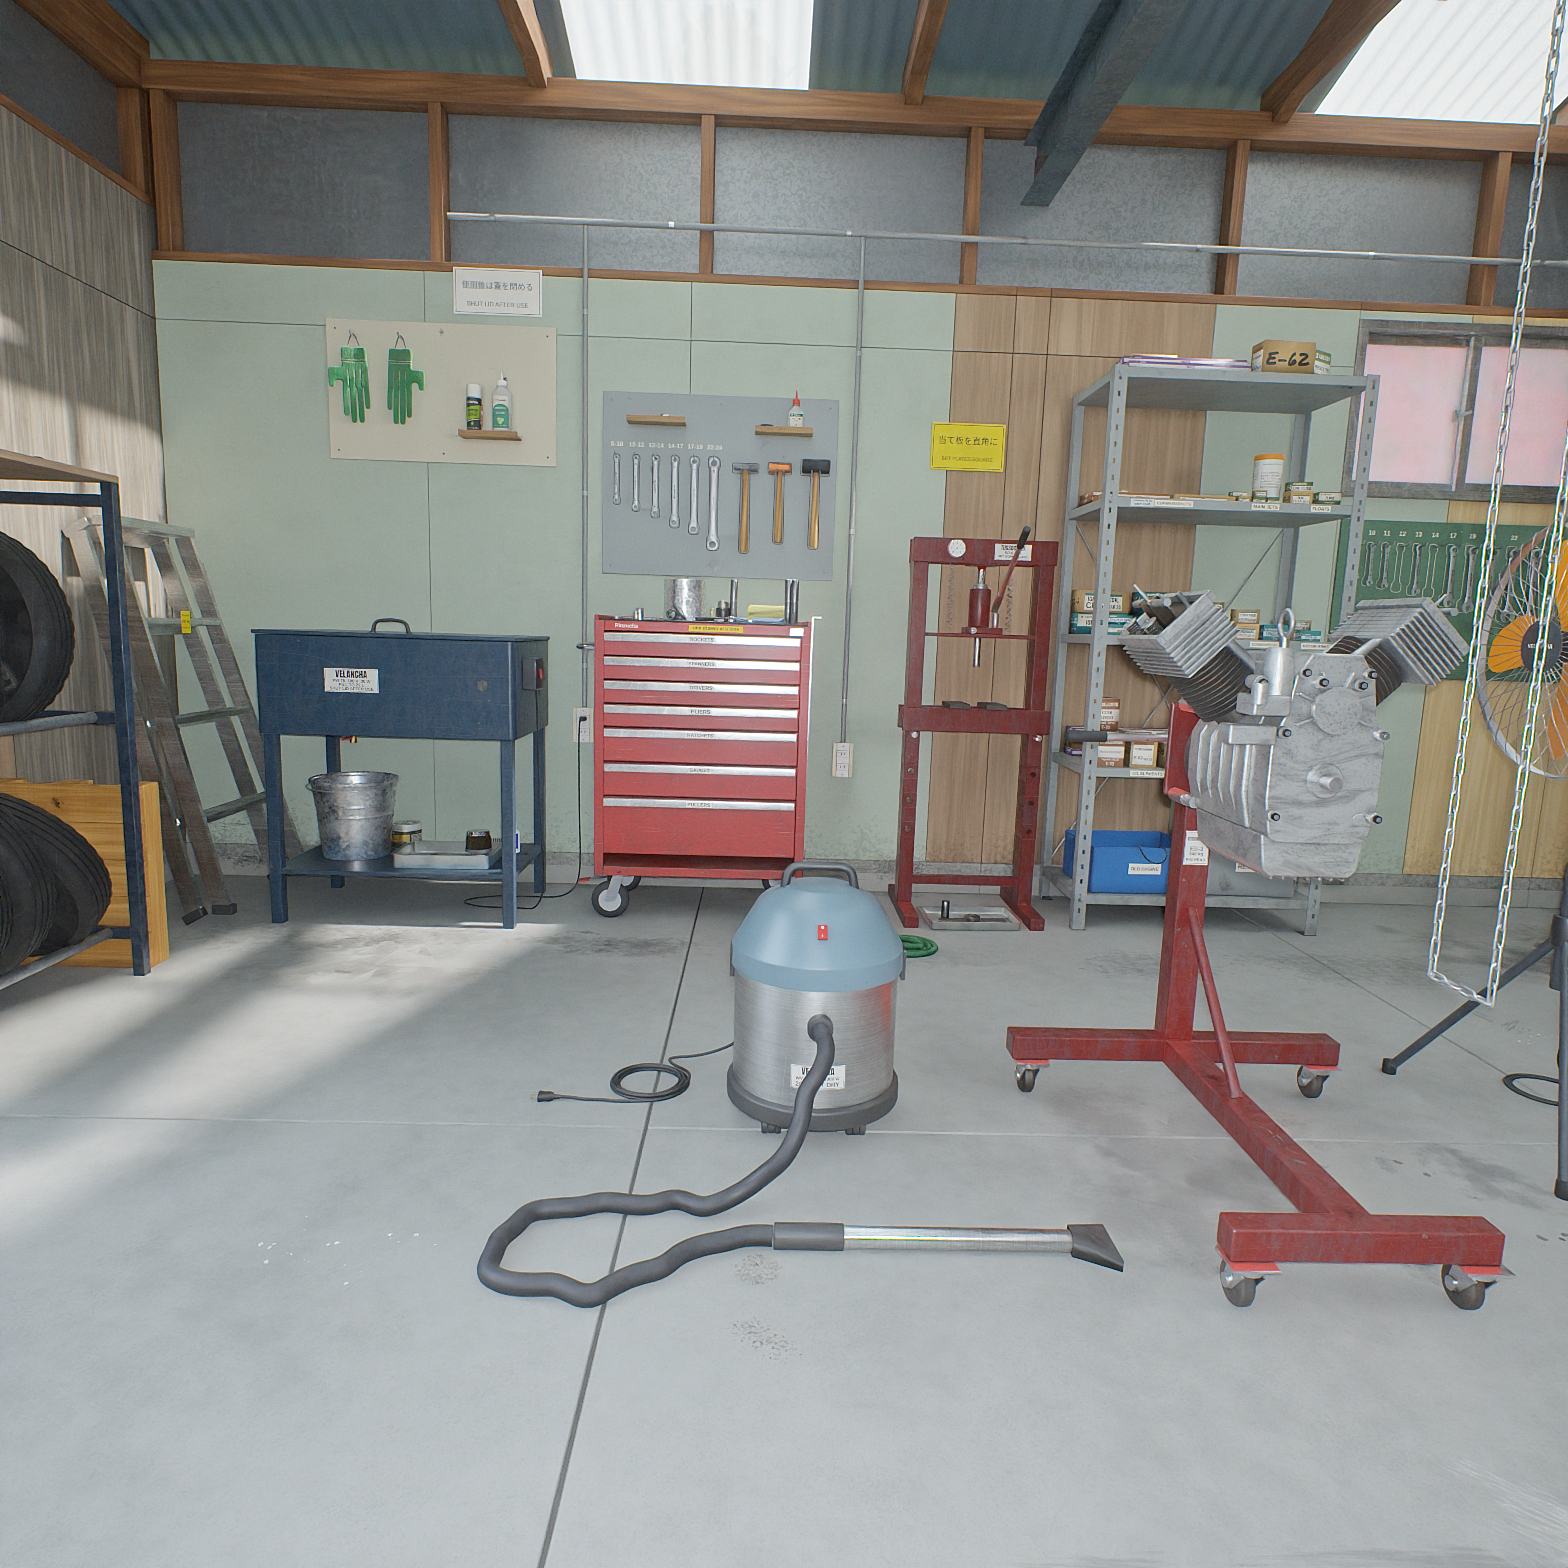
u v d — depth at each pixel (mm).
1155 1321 1458
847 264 3560
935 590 3655
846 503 3602
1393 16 3199
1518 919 3721
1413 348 3626
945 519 3618
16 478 2493
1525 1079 2327
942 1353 1379
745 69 3457
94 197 3132
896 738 3734
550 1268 1533
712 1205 1664
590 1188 1754
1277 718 1615
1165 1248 1634
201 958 2847
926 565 3360
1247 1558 1085
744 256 3548
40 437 2930
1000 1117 2061
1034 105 3417
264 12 3292
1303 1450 1233
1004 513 3620
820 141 3498
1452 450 3683
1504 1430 1275
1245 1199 1786
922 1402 1290
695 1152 1885
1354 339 3557
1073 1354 1386
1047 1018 2604
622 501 3570
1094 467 3603
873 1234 1591
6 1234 1573
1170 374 3140
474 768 3714
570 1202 1657
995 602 3395
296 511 3562
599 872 3302
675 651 3181
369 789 3270
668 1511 1120
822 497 3584
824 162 3508
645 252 3539
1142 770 3328
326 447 3532
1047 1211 1729
